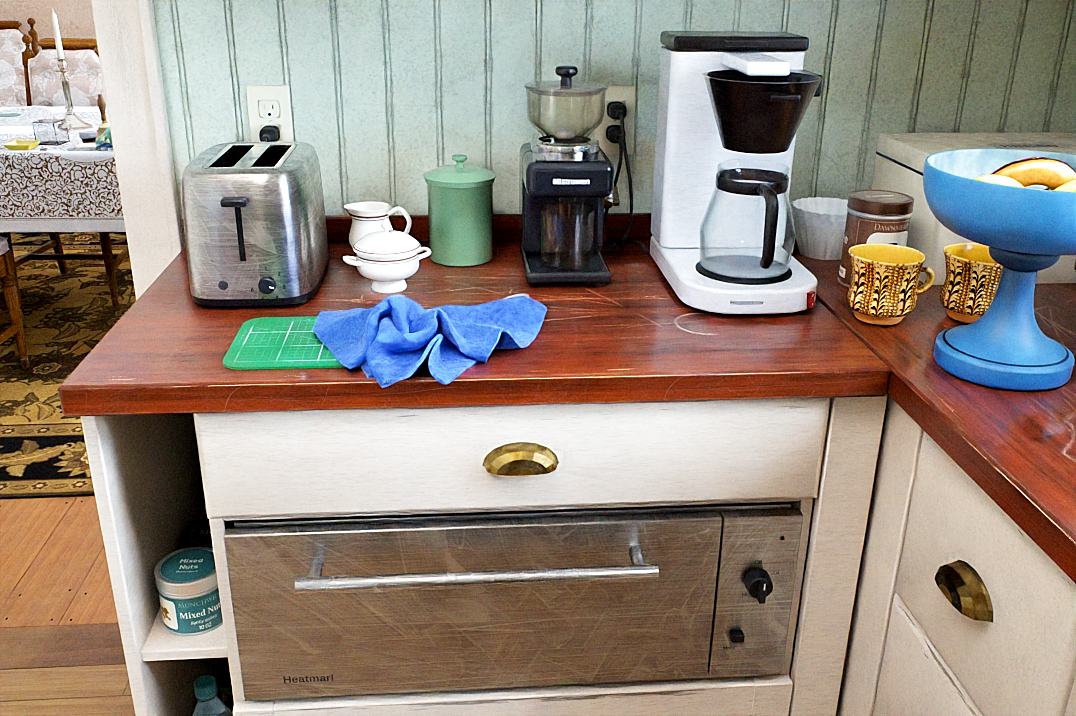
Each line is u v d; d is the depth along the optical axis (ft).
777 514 4.291
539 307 4.353
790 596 4.448
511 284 4.914
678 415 4.042
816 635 4.550
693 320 4.464
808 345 4.195
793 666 4.662
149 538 4.548
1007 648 3.287
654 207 5.171
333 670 4.389
